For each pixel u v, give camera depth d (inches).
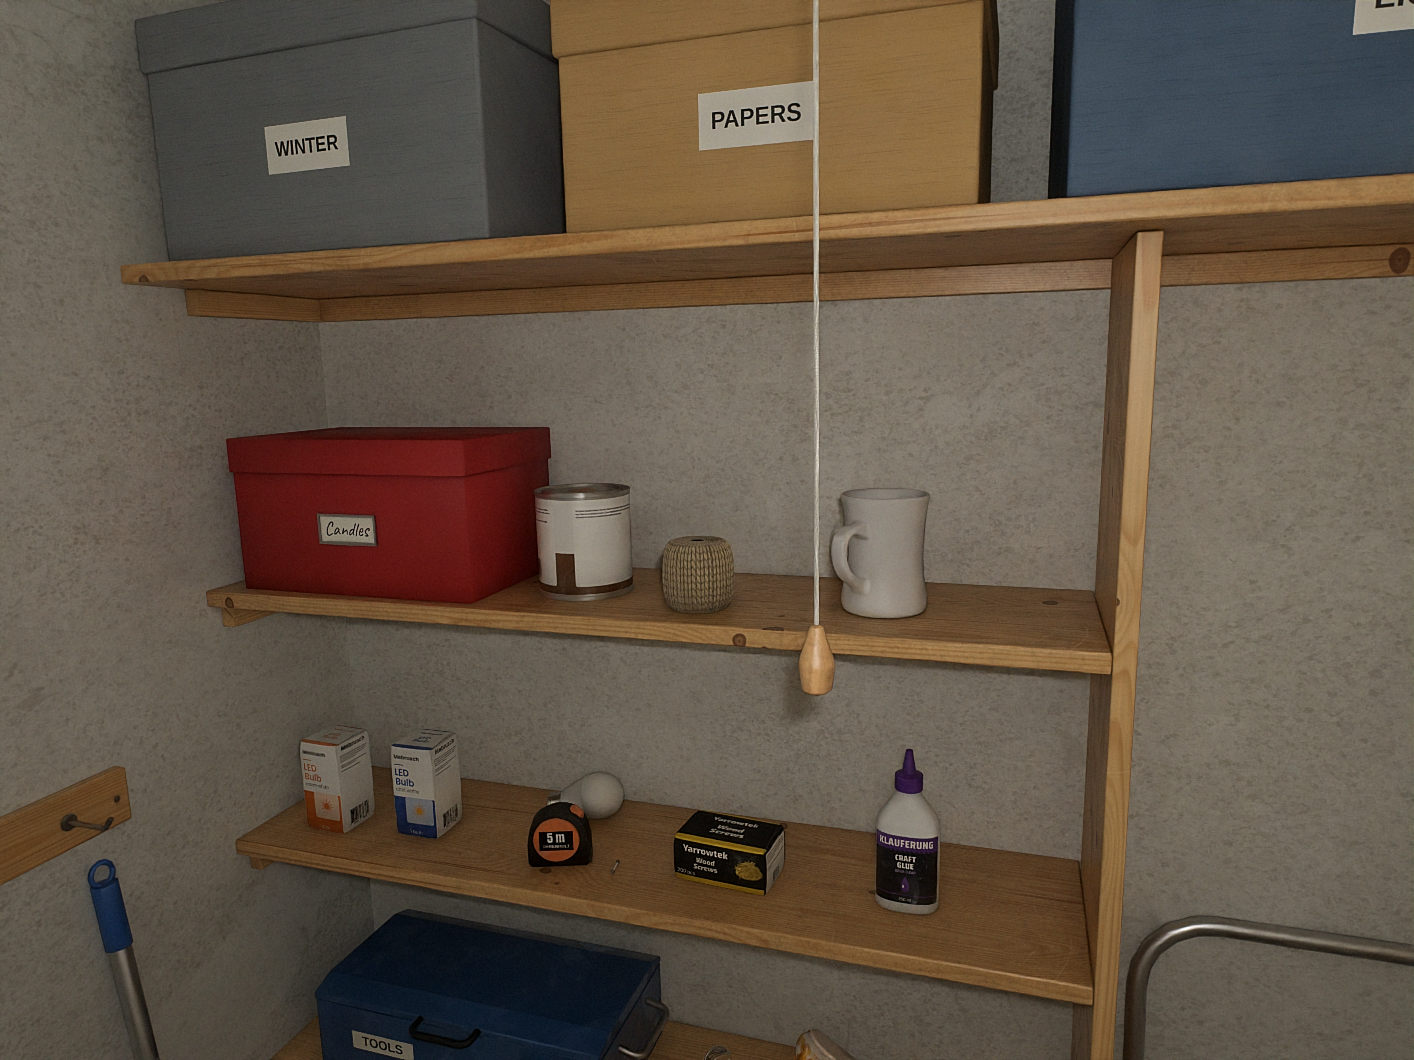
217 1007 45.78
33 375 36.19
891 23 29.00
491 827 47.00
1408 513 36.56
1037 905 39.28
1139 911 42.46
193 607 43.62
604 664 48.87
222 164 37.74
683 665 47.46
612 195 32.73
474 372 48.29
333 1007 47.07
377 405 50.47
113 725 39.94
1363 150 25.79
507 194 35.23
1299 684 38.81
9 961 36.10
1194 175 27.02
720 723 47.38
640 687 48.45
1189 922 41.18
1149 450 30.44
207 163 37.99
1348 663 38.11
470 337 48.02
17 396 35.64
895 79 29.24
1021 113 38.37
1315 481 37.36
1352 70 25.55
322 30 34.91
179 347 42.41
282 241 37.37
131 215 39.91
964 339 40.57
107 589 39.46
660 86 31.56
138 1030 39.71
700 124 31.34
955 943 36.85
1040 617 36.47
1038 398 40.04
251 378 46.44
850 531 35.68
